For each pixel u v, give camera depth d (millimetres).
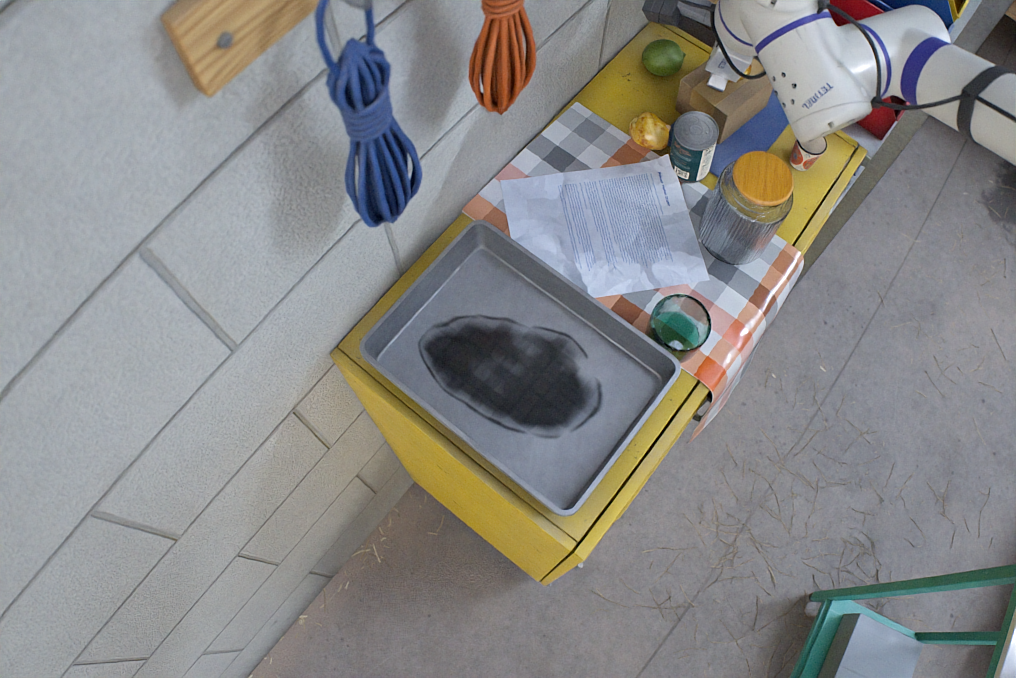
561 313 1046
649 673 1811
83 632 875
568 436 980
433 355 1019
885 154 1173
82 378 607
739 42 872
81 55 417
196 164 577
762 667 1811
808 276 2242
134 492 796
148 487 818
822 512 1967
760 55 804
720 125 1114
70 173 468
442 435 982
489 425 985
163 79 490
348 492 1533
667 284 1063
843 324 2182
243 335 806
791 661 1815
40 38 383
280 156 667
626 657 1827
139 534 863
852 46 757
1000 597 1860
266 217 709
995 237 2311
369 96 591
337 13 604
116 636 971
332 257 872
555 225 1099
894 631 1605
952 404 2084
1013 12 2494
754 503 1979
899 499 1977
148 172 535
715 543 1939
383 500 1835
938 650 1811
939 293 2226
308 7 534
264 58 566
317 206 775
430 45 758
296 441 1125
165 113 513
